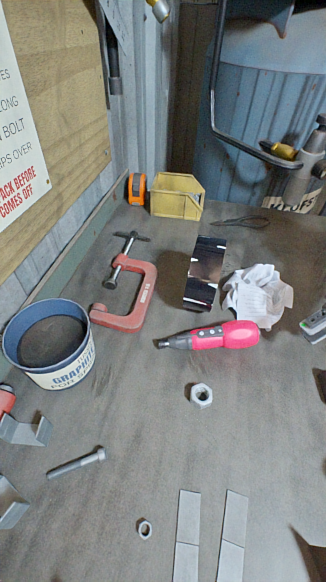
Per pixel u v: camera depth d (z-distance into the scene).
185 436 0.358
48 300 0.396
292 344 0.458
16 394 0.390
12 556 0.277
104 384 0.404
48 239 0.529
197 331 0.430
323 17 0.618
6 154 0.312
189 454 0.344
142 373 0.417
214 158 0.887
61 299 0.396
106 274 0.561
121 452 0.344
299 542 0.291
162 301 0.516
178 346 0.429
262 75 0.668
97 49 0.460
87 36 0.424
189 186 0.734
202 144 0.921
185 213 0.693
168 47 1.012
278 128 0.730
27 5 0.299
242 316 0.480
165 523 0.299
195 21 1.086
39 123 0.357
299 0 0.685
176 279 0.556
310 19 0.617
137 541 0.288
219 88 0.763
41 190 0.388
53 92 0.372
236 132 0.785
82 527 0.294
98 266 0.577
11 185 0.329
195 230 0.673
